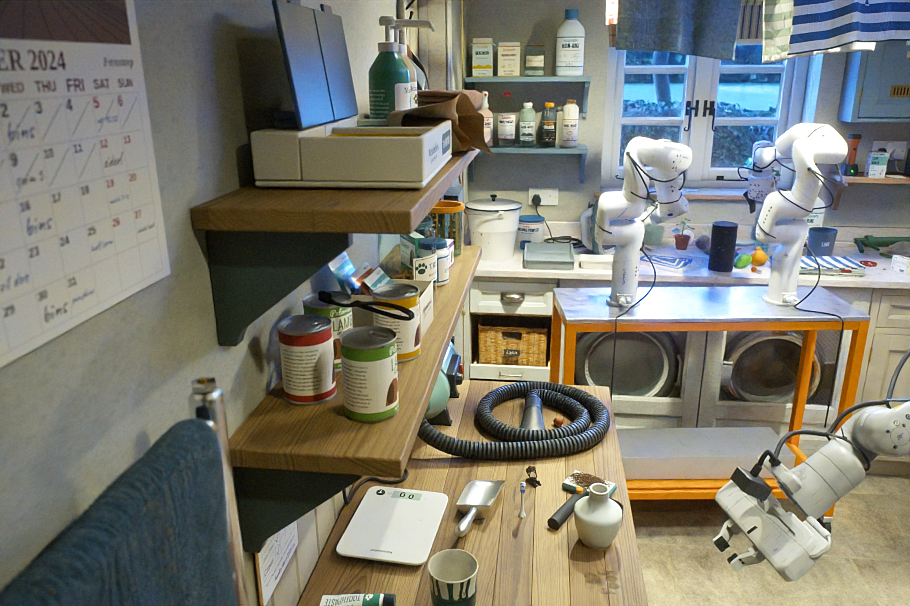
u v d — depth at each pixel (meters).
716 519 2.827
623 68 3.481
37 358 0.545
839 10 1.935
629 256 2.502
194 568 0.585
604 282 2.966
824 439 3.055
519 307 3.051
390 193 0.844
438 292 1.455
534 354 3.207
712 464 2.690
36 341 0.534
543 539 1.316
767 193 2.823
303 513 0.913
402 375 1.064
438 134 0.969
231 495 0.667
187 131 0.763
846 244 3.361
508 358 3.182
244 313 0.834
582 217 3.217
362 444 0.870
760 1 3.171
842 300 2.599
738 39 3.258
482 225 3.074
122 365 0.658
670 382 3.135
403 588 1.195
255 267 0.814
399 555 1.249
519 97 3.403
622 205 2.409
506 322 3.505
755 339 3.010
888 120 3.071
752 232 3.431
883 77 3.029
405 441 0.876
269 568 1.023
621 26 2.134
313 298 1.087
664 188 2.543
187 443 0.577
